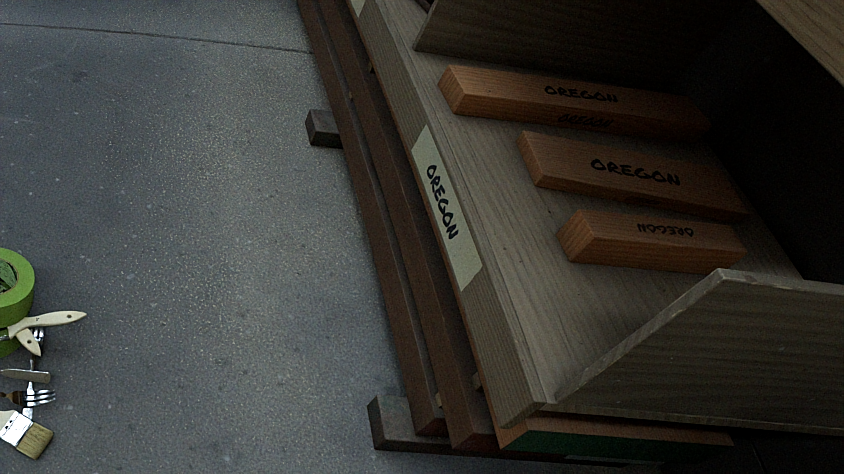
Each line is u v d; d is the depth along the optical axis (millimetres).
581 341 626
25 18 1590
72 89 1428
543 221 720
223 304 1113
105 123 1365
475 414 812
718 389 535
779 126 768
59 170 1284
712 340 476
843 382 503
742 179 822
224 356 1057
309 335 1082
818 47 333
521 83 816
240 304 1114
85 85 1437
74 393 1018
